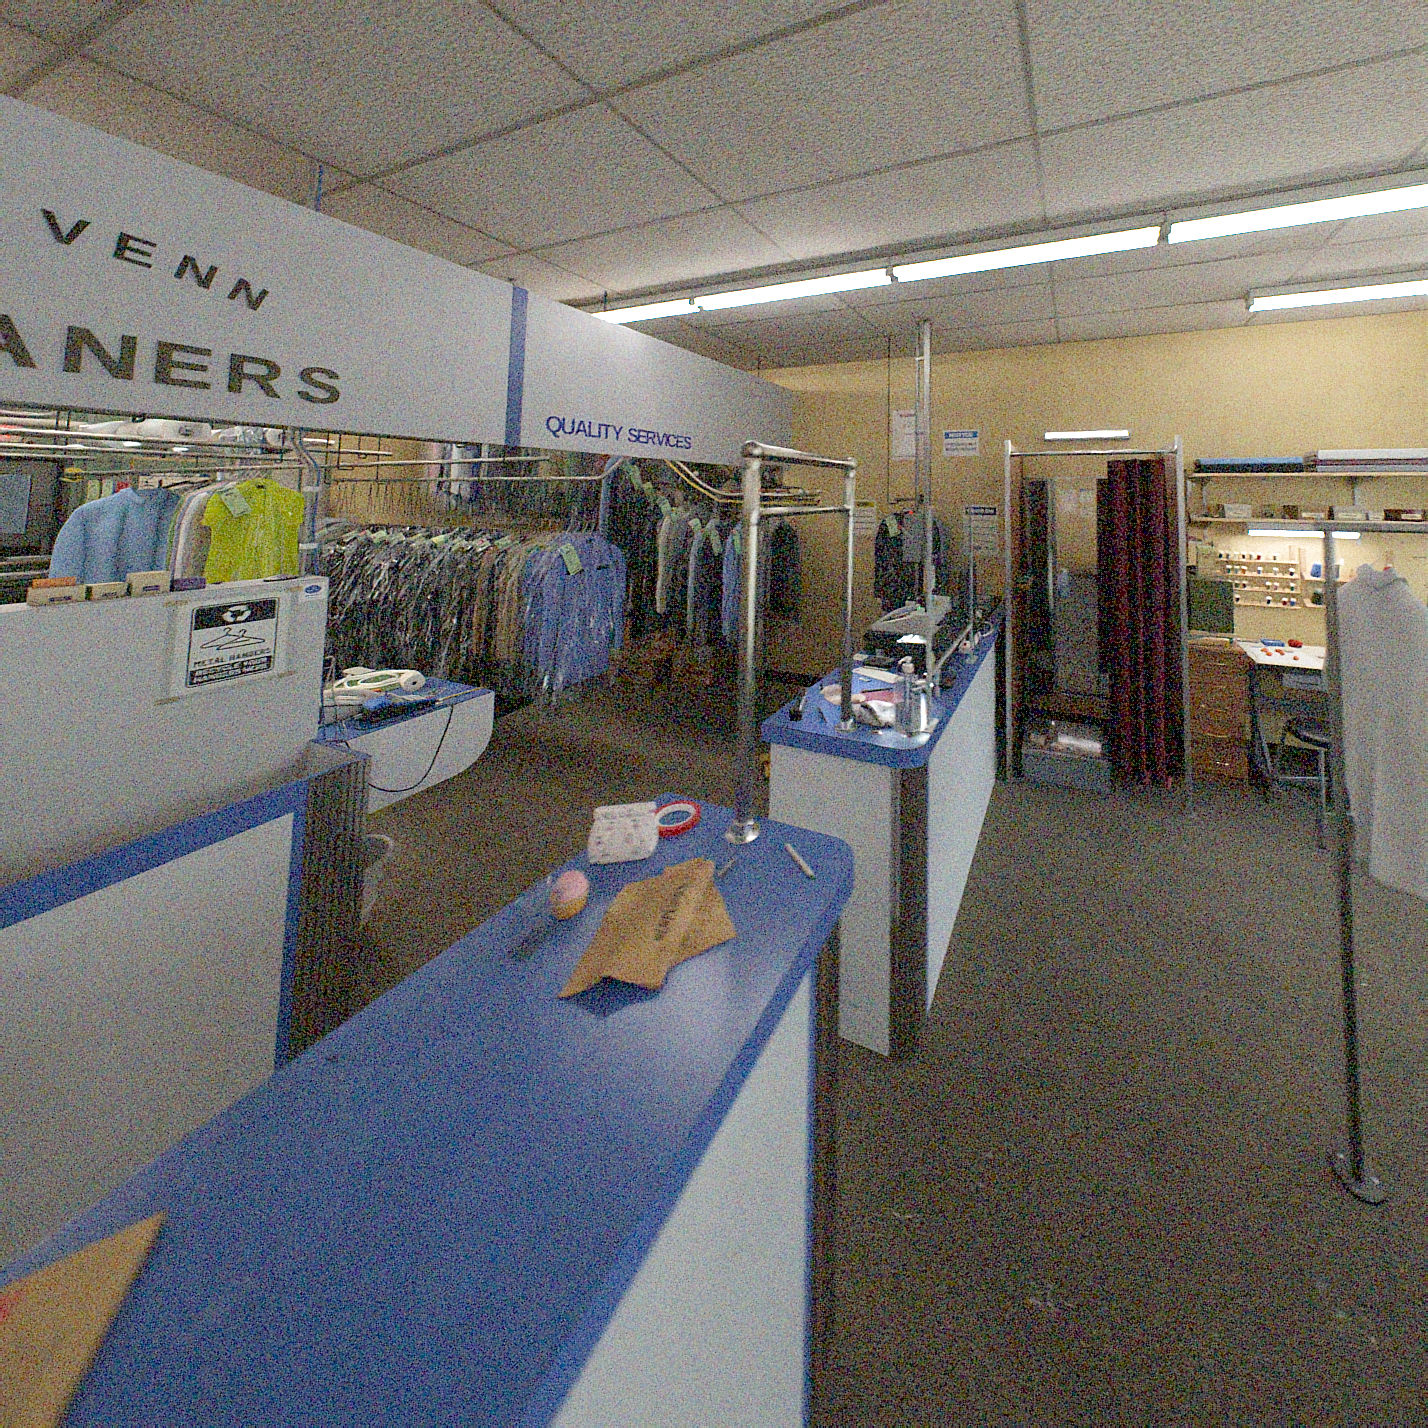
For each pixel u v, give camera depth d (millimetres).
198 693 1434
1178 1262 1140
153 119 1636
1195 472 3536
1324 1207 1230
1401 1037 1619
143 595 1378
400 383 1994
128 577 1378
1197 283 2829
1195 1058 1554
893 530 3919
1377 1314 1069
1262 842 2529
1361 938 1982
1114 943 1951
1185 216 2078
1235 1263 1139
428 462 2929
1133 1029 1637
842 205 2093
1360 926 2037
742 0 1226
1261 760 3176
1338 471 3123
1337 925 2041
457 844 2470
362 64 1417
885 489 4383
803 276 2689
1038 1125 1386
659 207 2119
